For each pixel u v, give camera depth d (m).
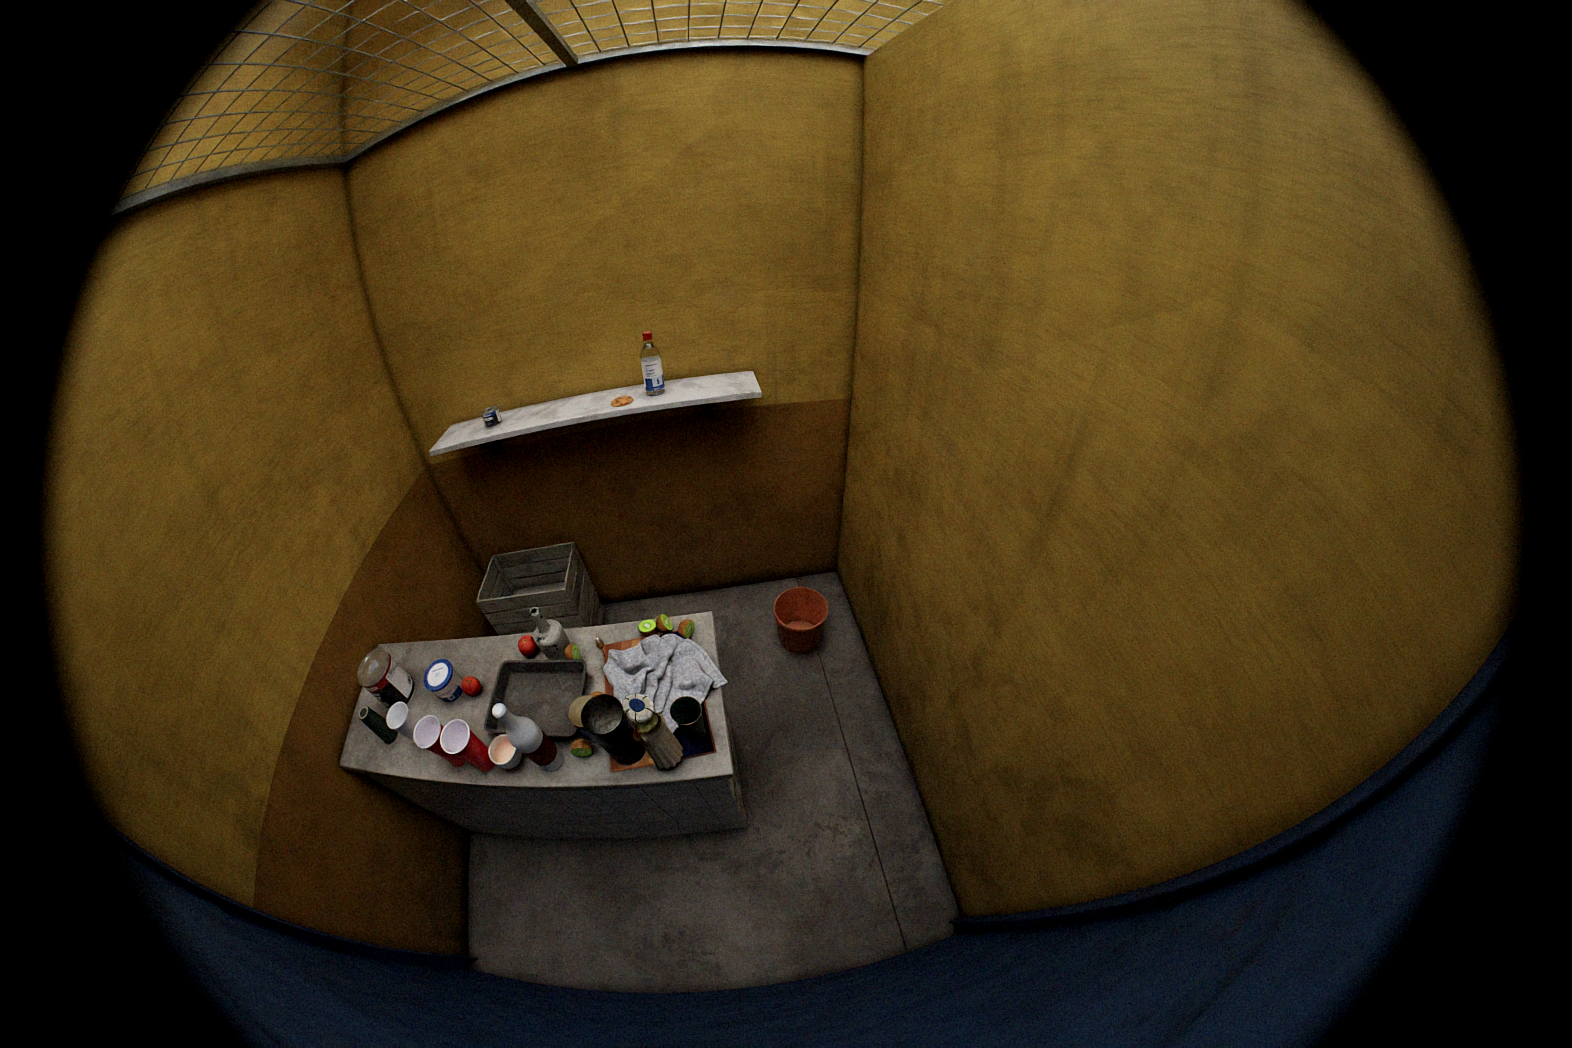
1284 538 0.280
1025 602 0.883
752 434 1.923
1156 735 0.494
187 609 0.299
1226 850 0.285
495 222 1.080
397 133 0.658
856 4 0.736
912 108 0.810
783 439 1.971
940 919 1.166
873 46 0.876
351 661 0.965
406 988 0.334
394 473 1.357
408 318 1.179
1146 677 0.532
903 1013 0.433
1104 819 0.584
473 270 1.167
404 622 1.330
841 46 0.854
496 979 0.777
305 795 0.556
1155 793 0.471
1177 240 0.334
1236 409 0.331
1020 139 0.533
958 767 1.241
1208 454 0.393
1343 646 0.179
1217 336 0.331
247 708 0.448
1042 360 0.709
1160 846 0.425
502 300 1.283
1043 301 0.659
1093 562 0.661
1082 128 0.388
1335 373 0.167
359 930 0.469
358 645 1.021
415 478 1.516
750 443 1.951
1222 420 0.358
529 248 1.190
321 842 0.531
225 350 0.392
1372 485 0.141
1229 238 0.251
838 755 1.762
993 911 0.944
